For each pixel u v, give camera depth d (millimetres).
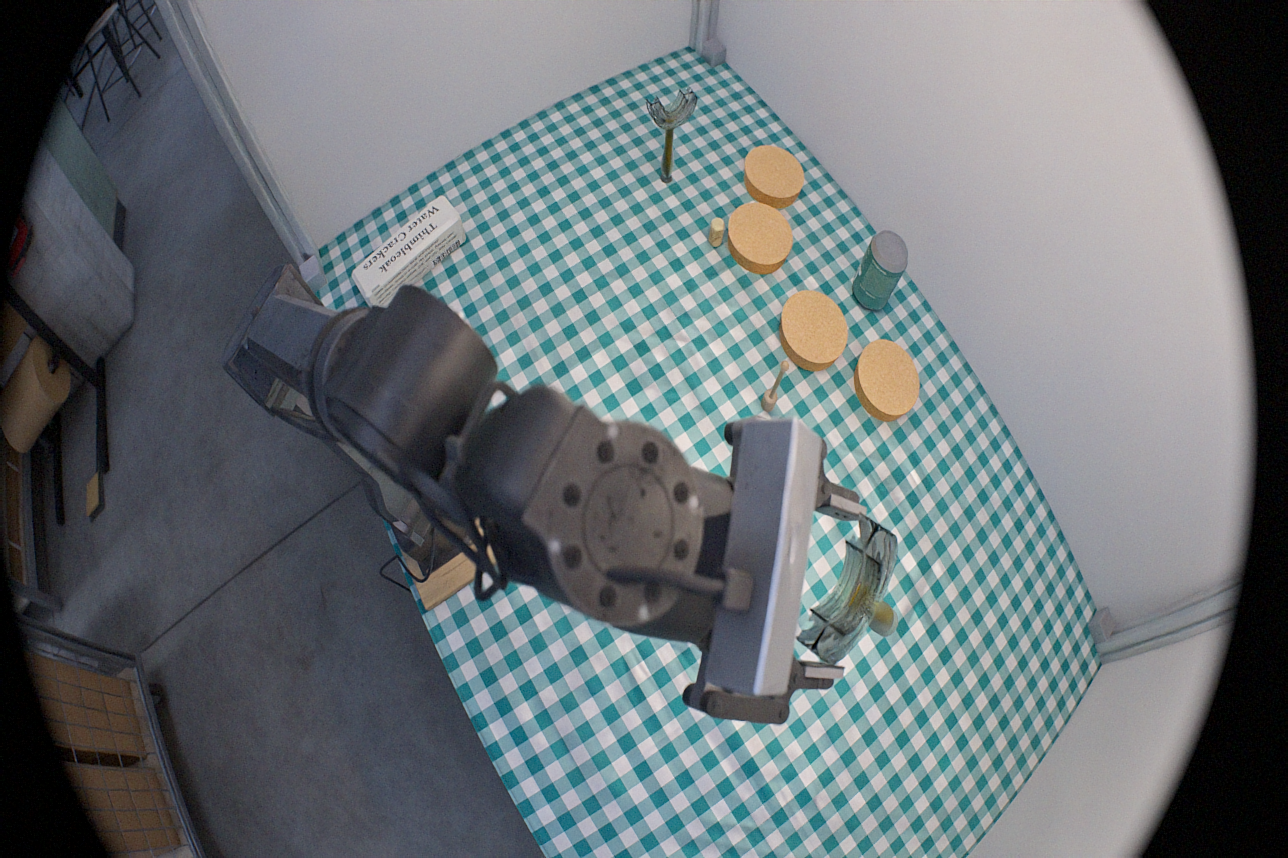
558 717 710
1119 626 664
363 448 215
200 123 2172
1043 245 620
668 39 1072
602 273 920
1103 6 348
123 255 1775
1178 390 460
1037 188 588
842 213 967
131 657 1168
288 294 366
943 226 795
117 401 1662
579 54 986
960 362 874
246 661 1385
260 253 1851
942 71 644
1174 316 435
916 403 850
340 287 921
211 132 2132
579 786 680
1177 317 430
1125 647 632
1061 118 496
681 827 661
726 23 1023
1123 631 648
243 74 606
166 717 1295
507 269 925
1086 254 551
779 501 214
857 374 839
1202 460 438
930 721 693
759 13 924
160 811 996
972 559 767
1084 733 595
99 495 1518
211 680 1355
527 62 935
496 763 688
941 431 834
